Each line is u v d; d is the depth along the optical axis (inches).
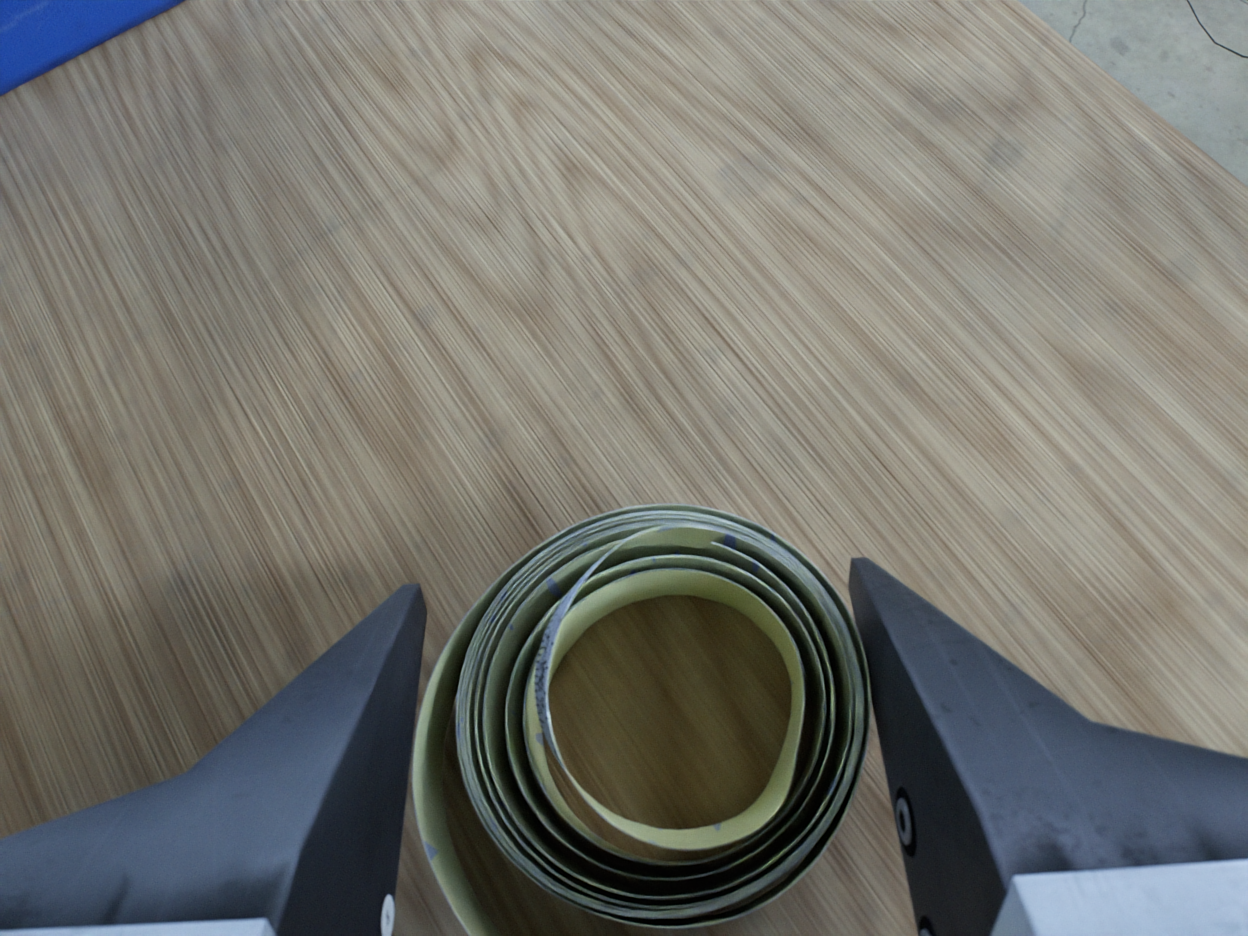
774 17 7.65
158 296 6.95
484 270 6.85
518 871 5.26
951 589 5.72
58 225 7.28
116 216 7.28
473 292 6.78
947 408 6.19
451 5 7.93
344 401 6.50
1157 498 5.86
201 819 3.59
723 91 7.37
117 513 6.28
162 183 7.37
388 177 7.25
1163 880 3.06
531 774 5.42
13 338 6.89
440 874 4.82
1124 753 3.66
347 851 3.91
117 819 3.62
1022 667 5.52
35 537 6.25
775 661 5.62
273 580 6.02
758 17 7.66
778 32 7.58
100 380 6.70
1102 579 5.69
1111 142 6.95
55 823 3.61
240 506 6.24
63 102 7.79
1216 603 5.59
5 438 6.56
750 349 6.46
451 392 6.47
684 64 7.51
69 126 7.68
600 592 5.31
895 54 7.41
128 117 7.68
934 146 7.04
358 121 7.49
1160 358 6.24
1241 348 6.23
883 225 6.79
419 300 6.79
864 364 6.36
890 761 4.71
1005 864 3.24
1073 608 5.63
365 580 5.98
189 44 7.96
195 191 7.32
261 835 3.49
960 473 6.01
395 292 6.83
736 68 7.46
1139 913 2.98
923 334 6.42
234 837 3.49
